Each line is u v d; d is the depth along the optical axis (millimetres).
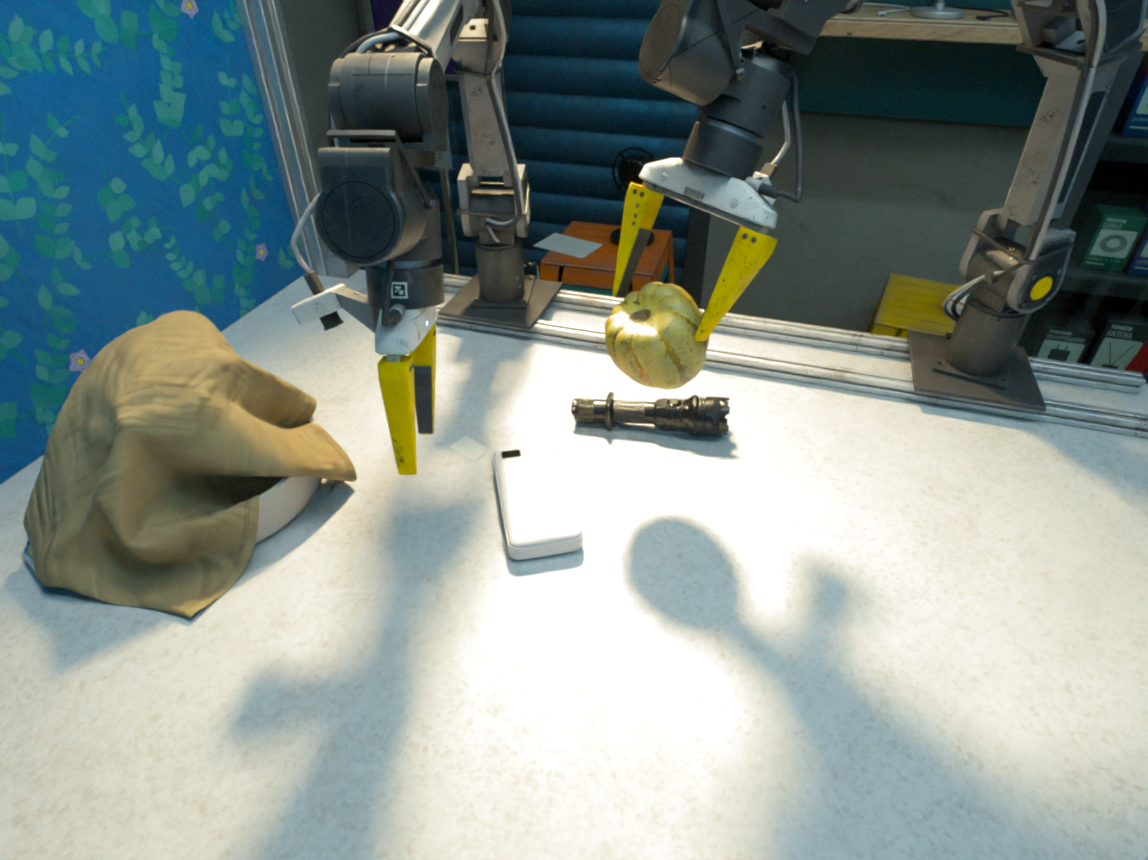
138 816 446
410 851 429
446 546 635
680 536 642
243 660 540
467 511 671
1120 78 1402
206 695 516
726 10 471
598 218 1969
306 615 574
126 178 783
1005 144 1535
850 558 618
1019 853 423
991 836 431
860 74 1513
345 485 703
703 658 537
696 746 481
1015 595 582
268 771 469
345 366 886
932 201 1652
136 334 623
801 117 1636
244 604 584
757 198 528
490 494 690
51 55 679
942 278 1748
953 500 676
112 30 734
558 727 493
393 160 434
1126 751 472
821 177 1700
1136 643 542
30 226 691
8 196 666
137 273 819
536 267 1065
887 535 639
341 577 606
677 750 479
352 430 777
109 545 592
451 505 678
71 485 586
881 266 1780
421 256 511
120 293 803
